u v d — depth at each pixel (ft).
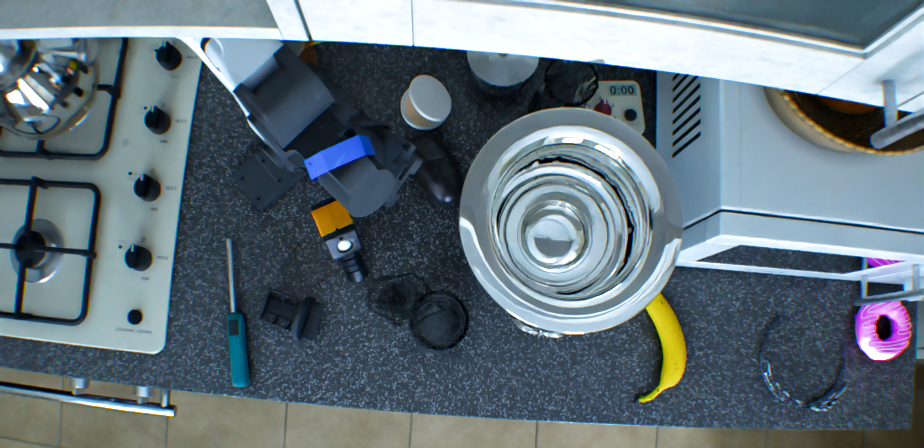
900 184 2.604
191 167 3.372
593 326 2.557
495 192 2.629
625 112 3.412
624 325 3.384
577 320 2.558
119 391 6.089
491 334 3.351
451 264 3.378
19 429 5.994
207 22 1.502
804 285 3.448
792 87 1.588
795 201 2.572
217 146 3.389
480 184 2.598
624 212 2.878
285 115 2.098
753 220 2.561
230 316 3.209
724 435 6.295
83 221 3.295
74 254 3.164
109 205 3.310
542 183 3.070
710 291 3.421
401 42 1.554
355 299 3.340
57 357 3.238
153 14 1.499
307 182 3.390
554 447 6.218
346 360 3.307
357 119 2.654
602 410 3.335
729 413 3.360
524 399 3.325
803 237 2.564
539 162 2.824
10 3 1.488
